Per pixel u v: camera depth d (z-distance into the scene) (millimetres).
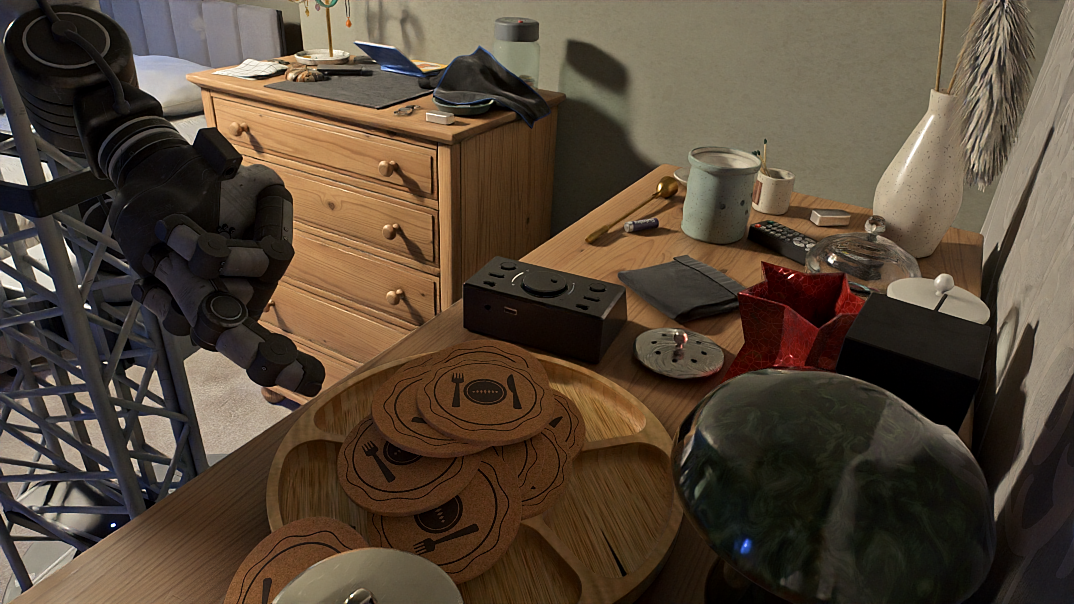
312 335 1818
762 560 317
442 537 441
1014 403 605
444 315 760
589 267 879
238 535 485
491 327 720
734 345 736
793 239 933
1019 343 664
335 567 340
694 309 773
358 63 1822
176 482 1056
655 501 514
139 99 499
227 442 1933
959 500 320
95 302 908
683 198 1111
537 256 899
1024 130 1149
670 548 461
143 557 464
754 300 611
